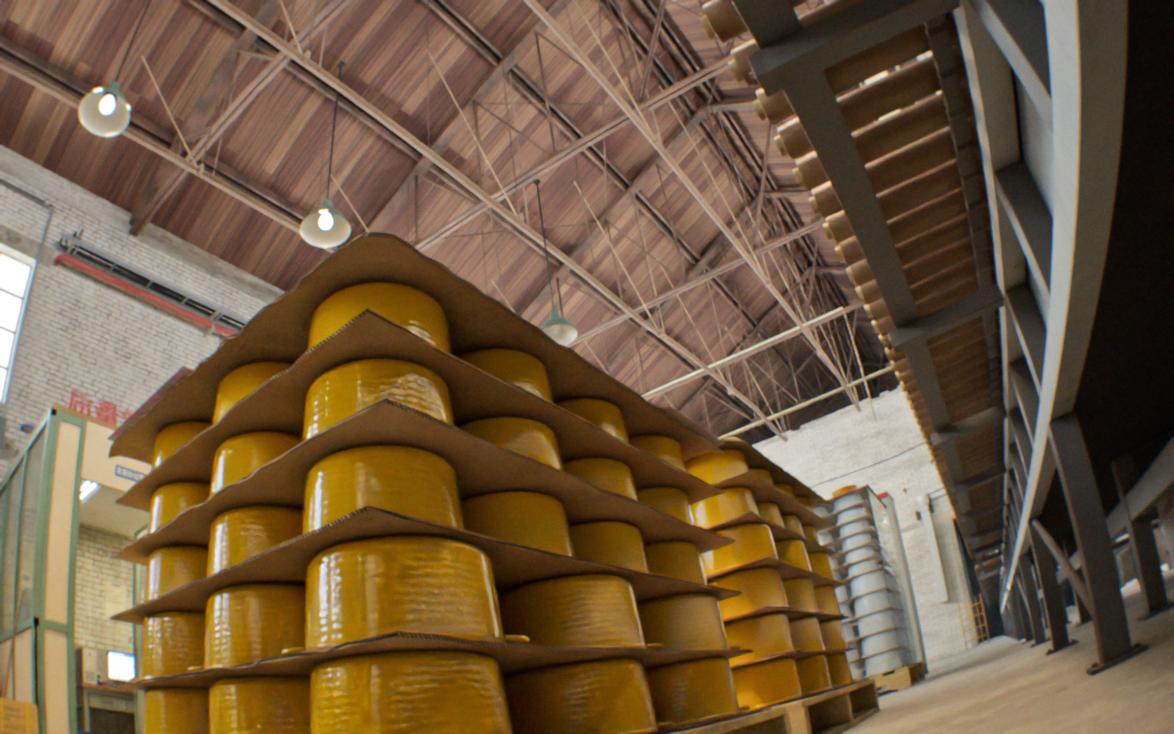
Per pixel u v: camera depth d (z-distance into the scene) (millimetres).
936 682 3493
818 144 996
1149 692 610
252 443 1088
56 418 4484
